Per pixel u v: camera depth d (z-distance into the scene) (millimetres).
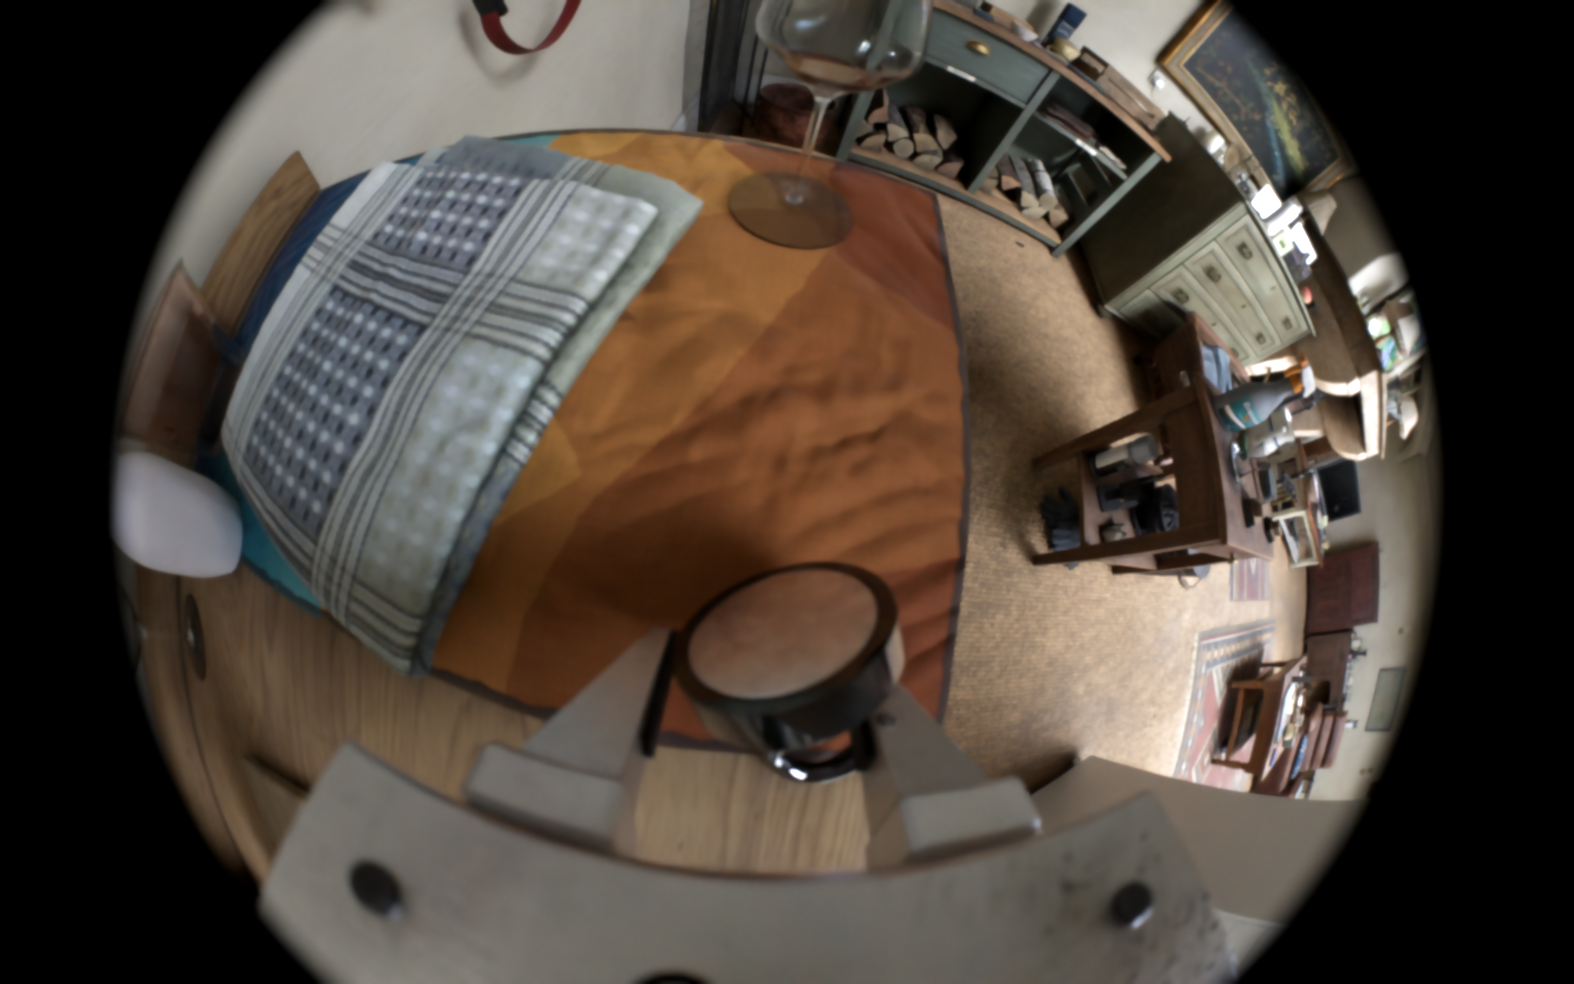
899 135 1120
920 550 121
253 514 73
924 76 1017
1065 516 1073
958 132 1250
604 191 103
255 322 82
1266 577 1479
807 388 125
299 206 91
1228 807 321
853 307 135
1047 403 1178
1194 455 552
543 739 52
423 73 138
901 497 123
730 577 110
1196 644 1154
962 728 906
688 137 145
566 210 101
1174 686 1085
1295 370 281
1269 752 665
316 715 68
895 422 128
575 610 100
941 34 633
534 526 102
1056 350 1250
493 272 97
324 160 99
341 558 69
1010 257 1324
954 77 980
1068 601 1041
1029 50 560
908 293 142
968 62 706
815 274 136
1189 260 853
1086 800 701
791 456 120
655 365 118
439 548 81
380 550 74
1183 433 584
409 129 176
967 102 1082
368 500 75
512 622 96
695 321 123
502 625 95
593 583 103
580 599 101
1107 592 1081
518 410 95
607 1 307
